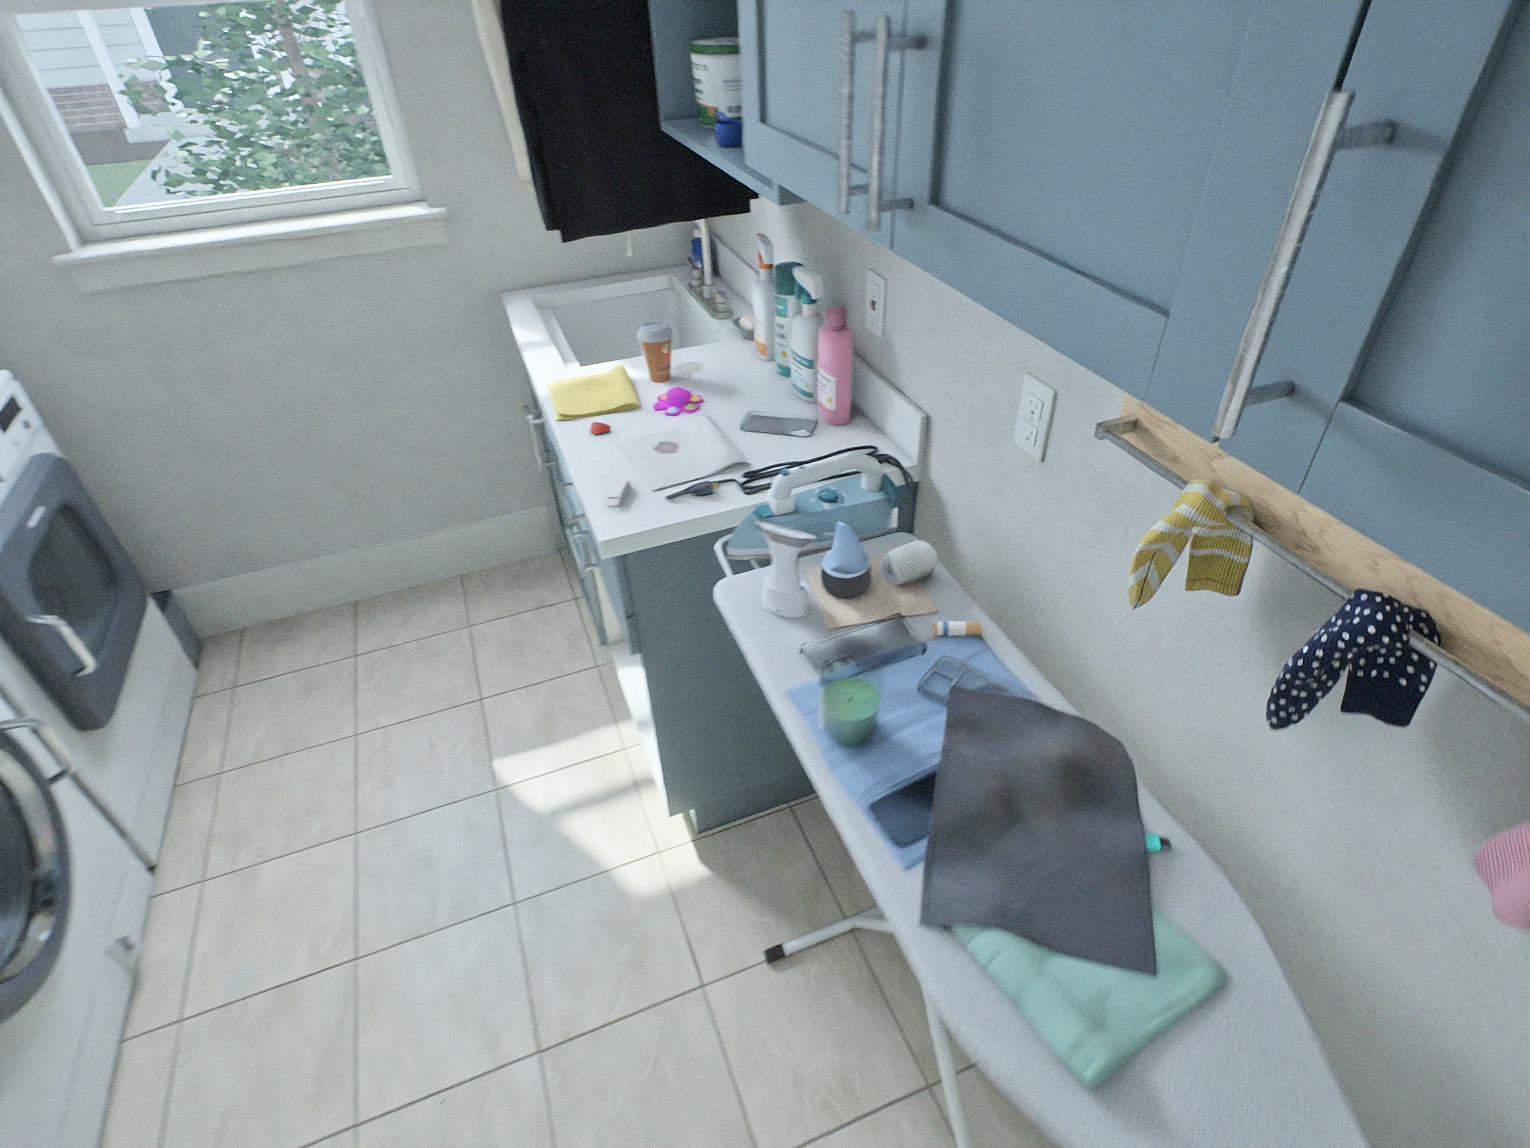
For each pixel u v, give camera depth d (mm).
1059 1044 759
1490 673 699
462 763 2188
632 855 1958
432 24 1966
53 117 1881
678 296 2426
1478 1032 808
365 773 2172
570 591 2736
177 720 2250
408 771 2173
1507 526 377
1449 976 822
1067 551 1226
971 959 837
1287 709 791
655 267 2486
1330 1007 973
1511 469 377
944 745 1035
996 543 1403
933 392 1474
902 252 812
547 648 2525
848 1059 1596
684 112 1639
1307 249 432
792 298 1754
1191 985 805
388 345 2336
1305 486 467
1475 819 759
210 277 2090
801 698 1119
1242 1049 764
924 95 714
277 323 2203
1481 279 370
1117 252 565
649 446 1636
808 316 1687
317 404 2356
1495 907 677
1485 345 375
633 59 1638
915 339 1487
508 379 2516
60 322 2030
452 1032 1657
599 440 1672
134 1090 1591
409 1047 1637
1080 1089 742
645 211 1816
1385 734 822
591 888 1894
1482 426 384
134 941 1731
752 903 1854
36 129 1879
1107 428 995
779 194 1189
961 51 666
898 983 1706
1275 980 811
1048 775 985
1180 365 528
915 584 1296
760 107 1054
